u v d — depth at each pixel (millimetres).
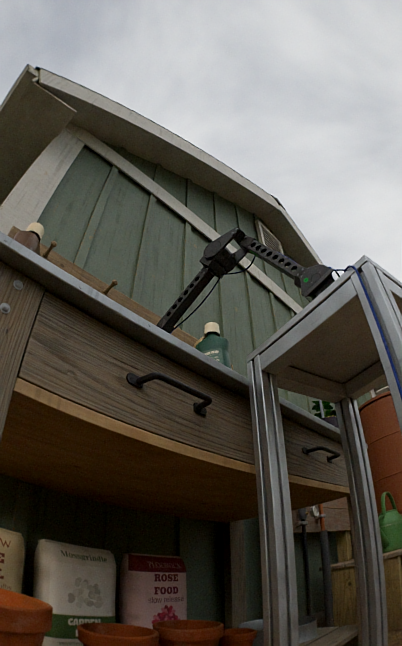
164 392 580
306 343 604
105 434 479
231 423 672
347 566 1309
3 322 409
